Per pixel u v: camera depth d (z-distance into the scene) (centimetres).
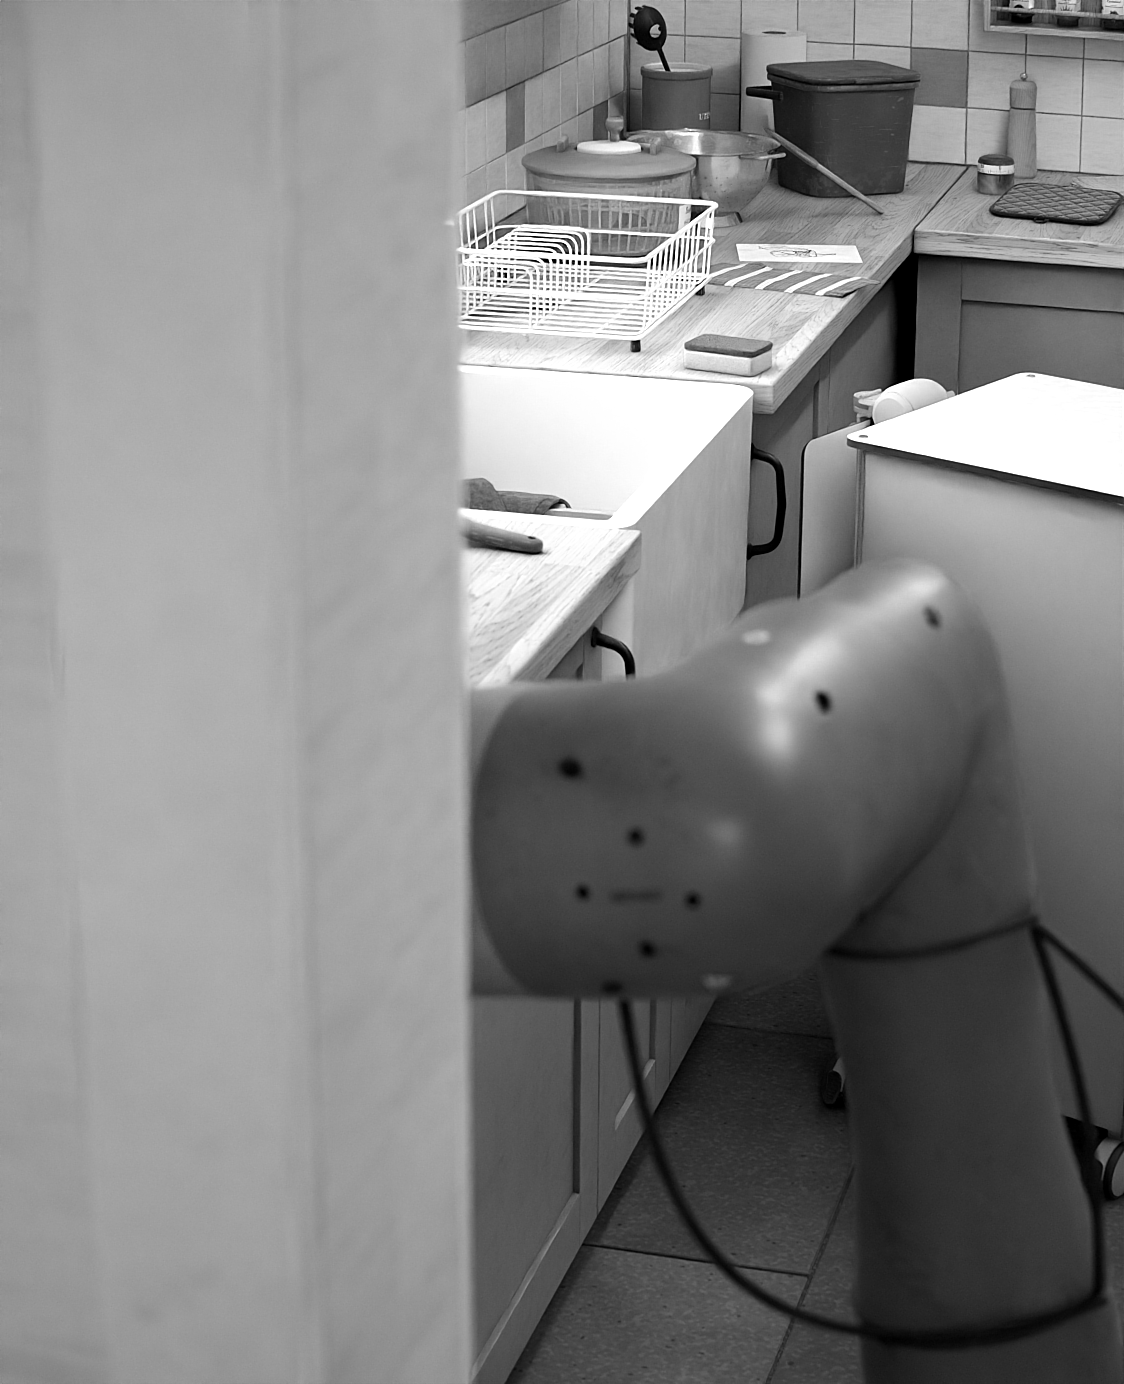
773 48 481.0
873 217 446.7
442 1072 87.2
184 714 72.0
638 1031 328.0
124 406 69.7
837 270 407.7
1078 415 345.6
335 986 76.8
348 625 75.1
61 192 68.4
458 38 79.1
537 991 110.4
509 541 280.1
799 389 380.6
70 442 70.5
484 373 351.2
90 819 73.8
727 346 348.8
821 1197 341.5
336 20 69.7
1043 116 487.3
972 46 486.8
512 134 441.8
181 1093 75.8
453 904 86.7
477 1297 272.4
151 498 70.3
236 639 70.9
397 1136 83.4
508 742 108.4
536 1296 291.3
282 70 66.6
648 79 489.8
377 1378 83.6
